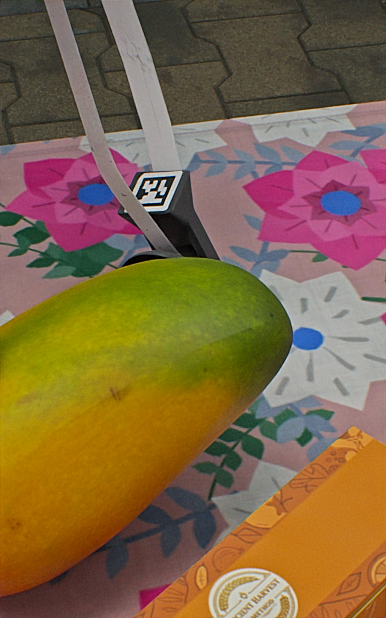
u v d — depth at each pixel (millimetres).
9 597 533
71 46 532
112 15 554
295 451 586
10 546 477
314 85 2094
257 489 571
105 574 541
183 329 476
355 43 2172
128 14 550
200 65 2121
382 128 740
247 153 723
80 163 714
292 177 710
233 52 2148
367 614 384
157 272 494
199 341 476
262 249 672
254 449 586
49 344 483
